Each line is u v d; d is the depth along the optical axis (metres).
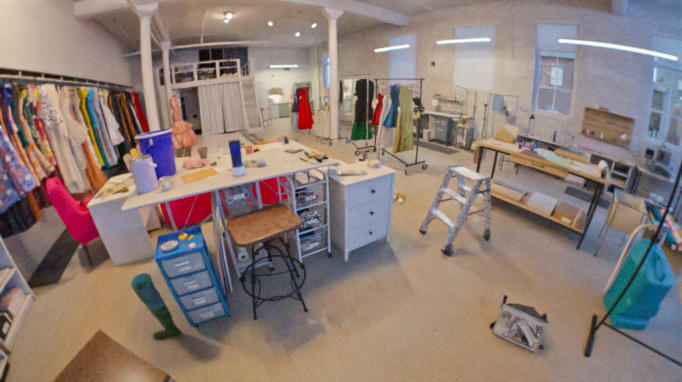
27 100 1.258
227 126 9.513
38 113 1.450
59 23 1.958
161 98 7.647
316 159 1.936
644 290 0.734
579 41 2.607
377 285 1.854
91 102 3.033
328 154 5.628
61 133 2.016
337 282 1.902
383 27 7.943
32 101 1.349
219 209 1.580
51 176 1.793
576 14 2.829
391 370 1.150
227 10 5.578
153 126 4.234
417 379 1.071
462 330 1.350
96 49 3.706
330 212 2.205
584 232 1.792
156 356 1.081
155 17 4.089
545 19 3.491
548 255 1.906
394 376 1.109
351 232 2.071
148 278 1.133
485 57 5.207
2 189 0.876
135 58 7.406
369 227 2.180
